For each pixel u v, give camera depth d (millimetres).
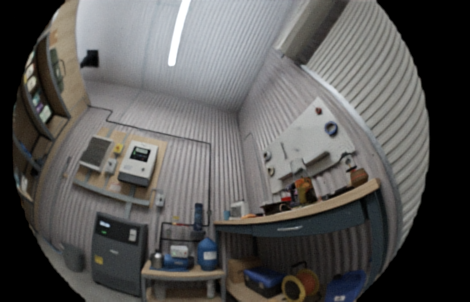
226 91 2481
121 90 1957
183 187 1464
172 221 1170
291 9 1281
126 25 1280
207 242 905
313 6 579
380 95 361
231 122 2599
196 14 1438
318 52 883
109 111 1600
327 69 799
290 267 709
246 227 736
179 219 1214
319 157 814
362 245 277
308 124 1012
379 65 307
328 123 780
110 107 1650
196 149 1873
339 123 706
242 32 1711
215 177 1723
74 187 809
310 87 1058
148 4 1126
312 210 357
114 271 450
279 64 1601
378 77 345
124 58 1690
